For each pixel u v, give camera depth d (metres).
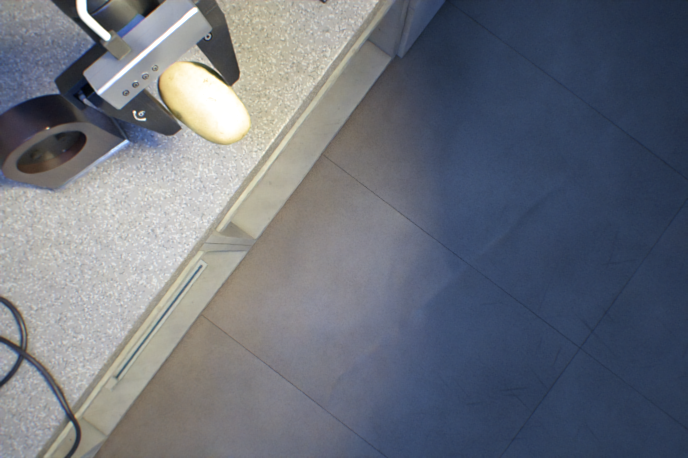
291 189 1.416
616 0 1.597
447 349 1.565
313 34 0.678
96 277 0.669
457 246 1.575
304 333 1.570
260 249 1.580
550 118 1.586
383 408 1.561
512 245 1.574
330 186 1.585
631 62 1.590
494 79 1.592
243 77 0.677
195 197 0.672
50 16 0.681
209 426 1.563
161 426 1.564
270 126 0.674
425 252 1.576
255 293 1.575
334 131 1.421
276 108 0.675
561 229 1.575
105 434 1.398
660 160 1.579
